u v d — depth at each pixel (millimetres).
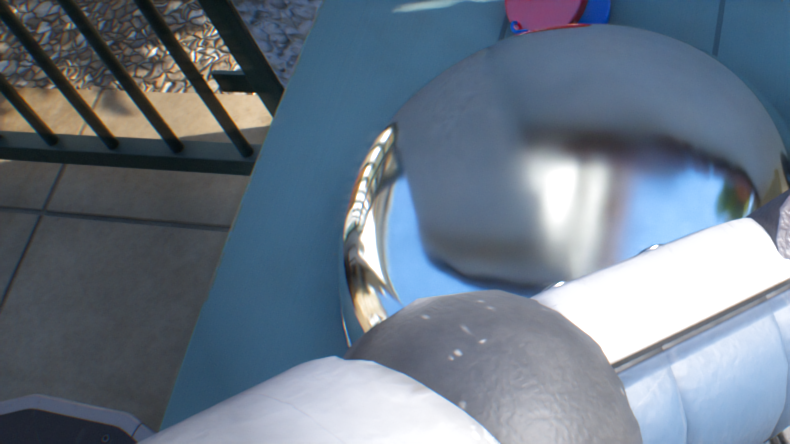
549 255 473
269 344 528
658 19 627
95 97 1351
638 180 492
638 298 64
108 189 1261
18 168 1294
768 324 69
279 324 534
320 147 596
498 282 468
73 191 1264
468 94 528
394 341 56
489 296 60
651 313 64
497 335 56
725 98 517
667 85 521
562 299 62
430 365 54
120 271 1192
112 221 1237
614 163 498
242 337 532
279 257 557
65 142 1176
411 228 487
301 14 844
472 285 468
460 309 58
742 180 490
